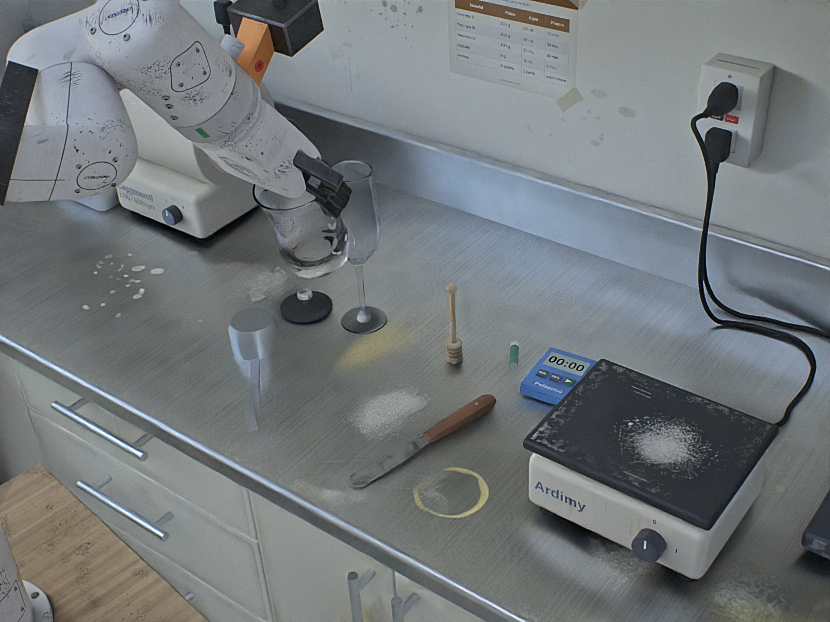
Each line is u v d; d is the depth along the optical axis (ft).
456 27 4.917
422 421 4.097
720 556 3.509
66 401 4.839
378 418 4.123
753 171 4.379
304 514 3.811
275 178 3.150
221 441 4.062
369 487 3.833
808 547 3.459
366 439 4.032
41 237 5.299
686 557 3.332
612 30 4.448
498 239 5.086
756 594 3.381
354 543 3.702
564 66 4.673
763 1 4.009
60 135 2.552
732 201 4.506
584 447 3.468
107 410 4.358
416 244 5.086
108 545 3.745
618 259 4.871
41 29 2.744
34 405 5.080
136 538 5.133
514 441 3.985
